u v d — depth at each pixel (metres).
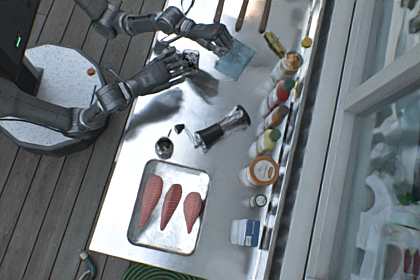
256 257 1.361
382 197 1.155
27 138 1.953
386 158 1.184
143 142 1.399
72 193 2.171
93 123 1.348
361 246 1.115
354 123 1.135
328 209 1.075
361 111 1.108
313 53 1.451
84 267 2.096
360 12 1.232
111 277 2.102
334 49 1.271
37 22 2.360
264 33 1.543
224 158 1.424
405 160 1.191
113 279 2.101
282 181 1.335
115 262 2.121
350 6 1.314
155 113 1.428
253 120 1.470
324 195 1.108
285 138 1.460
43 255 2.083
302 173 1.166
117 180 1.359
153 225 1.336
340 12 1.304
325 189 1.113
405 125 1.216
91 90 2.047
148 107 1.430
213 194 1.390
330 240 1.057
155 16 1.348
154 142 1.404
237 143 1.442
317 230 1.088
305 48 1.257
